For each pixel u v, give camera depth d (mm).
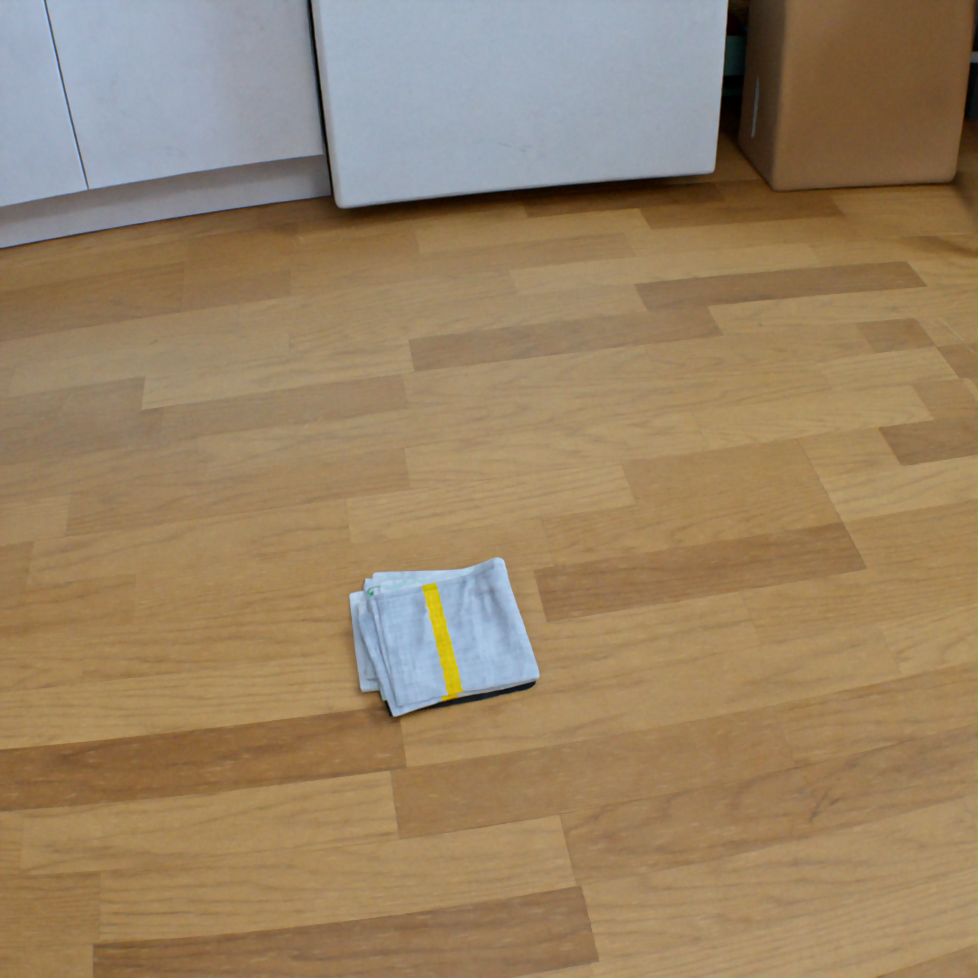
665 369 1241
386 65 1318
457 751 875
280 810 835
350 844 812
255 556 1041
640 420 1175
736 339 1282
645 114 1426
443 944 749
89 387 1250
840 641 944
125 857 800
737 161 1634
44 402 1233
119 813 830
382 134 1386
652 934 749
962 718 874
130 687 926
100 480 1128
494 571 980
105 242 1509
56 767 862
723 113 1773
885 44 1406
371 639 947
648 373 1236
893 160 1543
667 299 1347
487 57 1333
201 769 864
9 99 1296
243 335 1315
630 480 1106
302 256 1447
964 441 1138
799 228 1478
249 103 1378
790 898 764
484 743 880
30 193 1400
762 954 731
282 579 1019
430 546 1046
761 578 1003
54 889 776
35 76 1283
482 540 1050
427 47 1310
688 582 1003
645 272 1394
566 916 763
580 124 1423
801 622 962
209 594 1006
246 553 1045
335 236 1484
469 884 786
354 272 1411
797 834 804
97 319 1358
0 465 1151
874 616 963
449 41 1309
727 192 1557
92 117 1343
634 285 1371
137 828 820
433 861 801
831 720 882
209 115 1379
